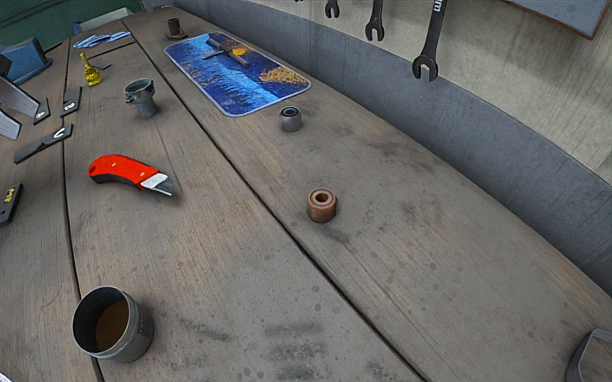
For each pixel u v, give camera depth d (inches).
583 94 7.51
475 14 9.40
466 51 10.62
